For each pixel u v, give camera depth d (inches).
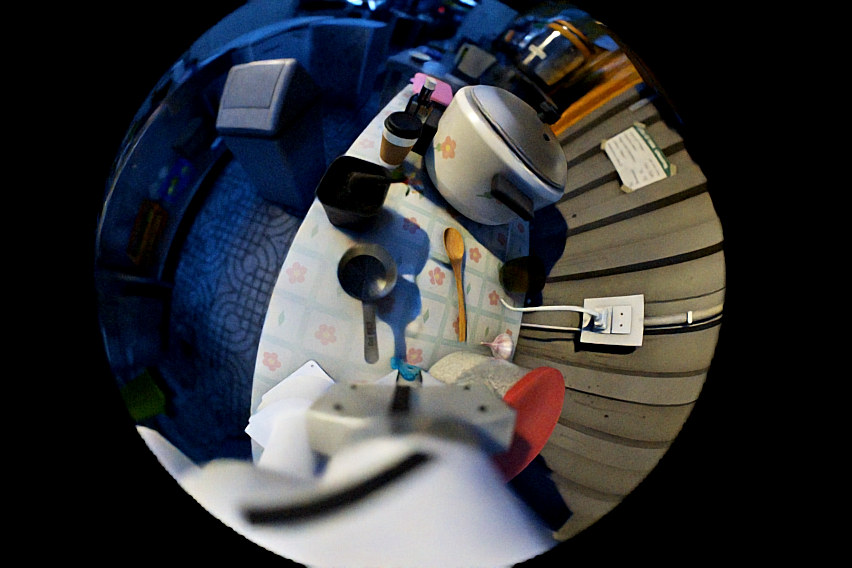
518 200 7.62
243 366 27.35
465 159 8.42
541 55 7.17
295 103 14.87
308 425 2.91
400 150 10.00
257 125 13.27
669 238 3.30
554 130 16.22
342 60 25.32
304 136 22.32
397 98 14.25
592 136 10.25
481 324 13.00
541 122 6.58
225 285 28.82
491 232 14.83
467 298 12.86
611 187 8.90
